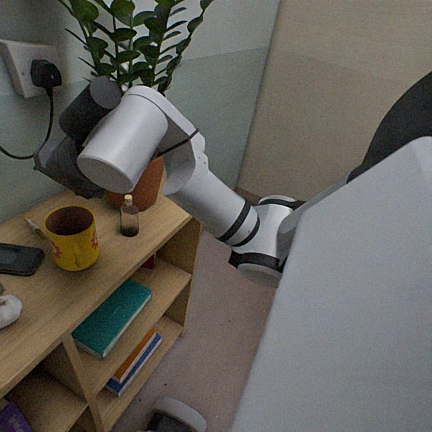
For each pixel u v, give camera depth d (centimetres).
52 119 57.4
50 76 52.0
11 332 44.4
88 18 42.0
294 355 7.1
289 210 43.6
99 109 29.0
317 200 34.0
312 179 191.1
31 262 53.4
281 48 159.6
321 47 150.3
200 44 101.2
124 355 78.8
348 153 172.3
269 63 166.8
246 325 143.0
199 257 172.9
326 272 8.9
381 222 9.2
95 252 56.5
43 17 52.9
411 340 5.5
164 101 34.0
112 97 29.3
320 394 5.8
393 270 7.2
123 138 29.9
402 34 133.2
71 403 67.7
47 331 45.4
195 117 120.6
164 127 34.6
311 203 35.2
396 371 5.2
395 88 144.2
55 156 40.3
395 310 6.3
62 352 53.1
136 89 33.2
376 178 11.7
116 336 79.2
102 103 28.5
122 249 61.7
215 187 38.0
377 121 156.1
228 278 164.1
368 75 146.9
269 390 6.7
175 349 128.1
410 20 130.5
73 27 57.9
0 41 48.1
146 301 91.1
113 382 99.8
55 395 68.5
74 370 56.5
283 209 43.6
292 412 5.8
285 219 40.7
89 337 76.5
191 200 36.9
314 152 181.5
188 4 85.9
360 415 5.0
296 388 6.2
